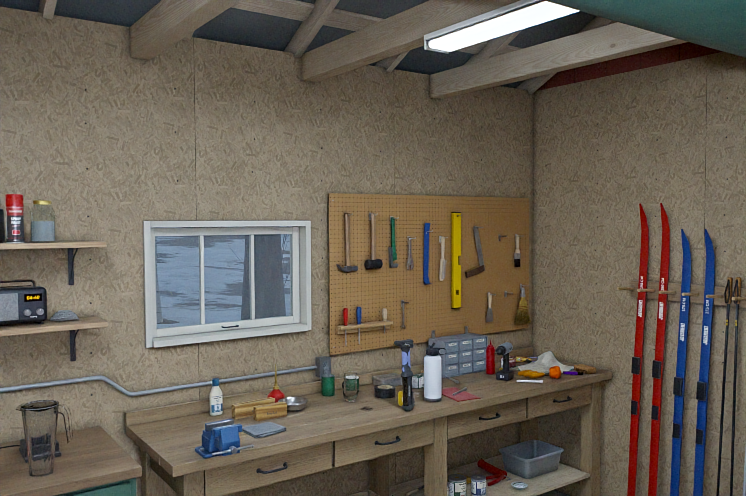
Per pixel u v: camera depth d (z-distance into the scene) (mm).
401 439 3306
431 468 3456
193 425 3116
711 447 3708
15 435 2871
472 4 2535
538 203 4659
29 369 2895
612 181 4174
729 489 3634
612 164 4170
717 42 855
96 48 3011
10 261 2840
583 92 4331
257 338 3511
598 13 759
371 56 3093
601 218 4246
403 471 4101
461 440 4372
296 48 3553
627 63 4066
